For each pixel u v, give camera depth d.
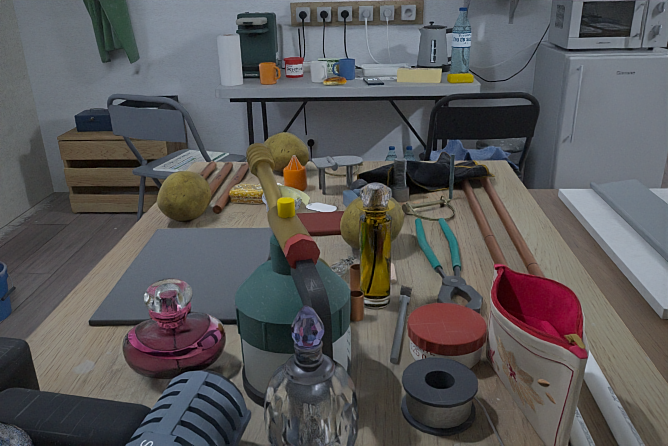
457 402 0.446
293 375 0.330
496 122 2.148
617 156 2.729
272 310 0.455
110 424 0.398
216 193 0.980
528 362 0.429
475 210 0.852
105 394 0.510
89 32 3.264
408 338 0.578
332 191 0.976
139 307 0.631
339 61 2.838
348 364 0.523
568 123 2.684
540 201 1.139
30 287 2.506
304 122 3.389
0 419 0.406
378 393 0.503
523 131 2.174
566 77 2.614
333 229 0.808
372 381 0.518
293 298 0.457
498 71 3.218
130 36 3.147
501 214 0.838
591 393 0.497
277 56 3.094
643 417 0.469
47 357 0.563
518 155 3.012
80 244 2.903
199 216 0.887
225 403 0.413
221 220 0.871
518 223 0.834
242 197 0.927
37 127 3.464
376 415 0.478
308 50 3.233
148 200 3.218
